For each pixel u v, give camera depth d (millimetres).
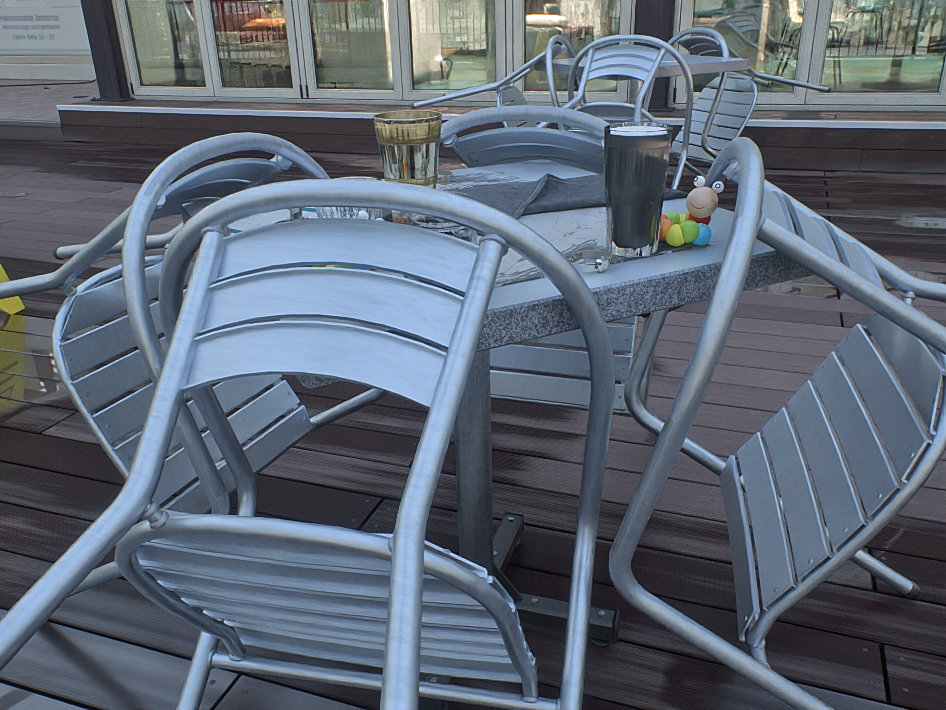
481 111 1512
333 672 1058
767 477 1287
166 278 943
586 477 1038
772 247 933
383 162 1073
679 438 919
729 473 1405
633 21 5446
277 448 1591
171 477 1380
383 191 814
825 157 4923
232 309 822
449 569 703
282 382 1655
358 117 5855
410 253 821
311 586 811
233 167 1311
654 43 3400
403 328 771
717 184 1023
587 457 1015
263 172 1399
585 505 1072
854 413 1162
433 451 699
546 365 1771
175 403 771
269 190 842
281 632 1040
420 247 825
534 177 1465
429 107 6062
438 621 836
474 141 1566
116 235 1207
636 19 5348
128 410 1368
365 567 750
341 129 5942
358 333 771
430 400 743
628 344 1727
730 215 1181
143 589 859
